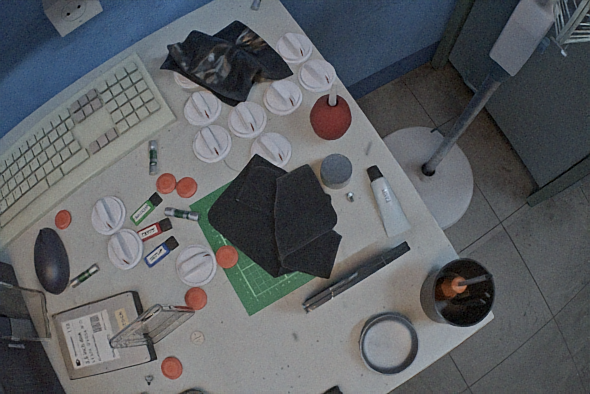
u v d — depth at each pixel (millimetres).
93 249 632
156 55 712
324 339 593
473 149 1520
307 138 665
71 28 563
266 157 646
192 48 665
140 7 668
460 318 579
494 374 1322
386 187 621
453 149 1492
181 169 659
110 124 664
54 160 645
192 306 601
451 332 589
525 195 1472
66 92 703
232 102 678
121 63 685
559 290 1381
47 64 641
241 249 621
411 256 617
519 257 1418
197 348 594
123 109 662
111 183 657
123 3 636
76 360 565
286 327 598
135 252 613
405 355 576
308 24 994
